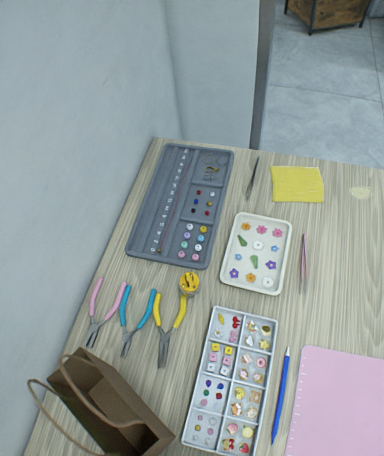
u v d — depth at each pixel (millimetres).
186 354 559
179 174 745
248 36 752
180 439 494
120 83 621
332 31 2344
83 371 478
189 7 727
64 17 422
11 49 348
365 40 2262
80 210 567
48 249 499
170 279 631
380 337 539
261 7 683
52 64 426
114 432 475
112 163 649
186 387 533
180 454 483
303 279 606
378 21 2386
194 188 729
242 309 589
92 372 505
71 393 456
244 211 693
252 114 942
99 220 640
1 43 332
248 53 790
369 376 508
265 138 1823
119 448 424
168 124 935
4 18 327
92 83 530
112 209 686
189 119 1019
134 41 640
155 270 643
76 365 449
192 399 503
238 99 911
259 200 703
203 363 544
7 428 455
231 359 546
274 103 1960
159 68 793
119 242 683
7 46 341
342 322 560
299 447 468
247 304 592
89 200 590
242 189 722
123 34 591
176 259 645
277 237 649
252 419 496
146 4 651
